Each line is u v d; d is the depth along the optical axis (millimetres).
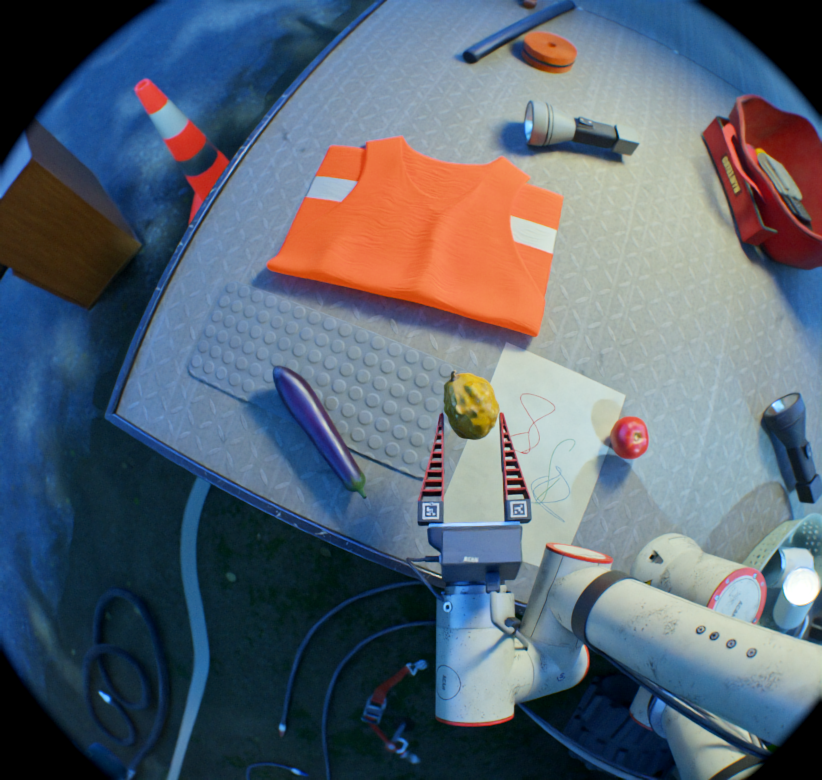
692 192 700
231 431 649
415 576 617
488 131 706
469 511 638
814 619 601
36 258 1105
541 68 722
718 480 643
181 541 1540
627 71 737
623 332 667
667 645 262
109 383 1642
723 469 644
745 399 657
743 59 777
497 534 355
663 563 569
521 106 715
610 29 759
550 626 410
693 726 302
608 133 637
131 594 1513
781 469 644
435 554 632
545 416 653
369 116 709
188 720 1265
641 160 705
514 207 683
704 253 685
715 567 462
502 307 641
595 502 640
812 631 590
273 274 674
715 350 666
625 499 640
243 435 648
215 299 670
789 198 599
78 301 1493
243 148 690
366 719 1473
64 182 1004
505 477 467
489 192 680
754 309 675
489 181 680
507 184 678
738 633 221
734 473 644
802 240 544
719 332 669
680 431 651
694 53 762
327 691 1503
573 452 647
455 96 716
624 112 719
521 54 735
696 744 270
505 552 344
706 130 686
